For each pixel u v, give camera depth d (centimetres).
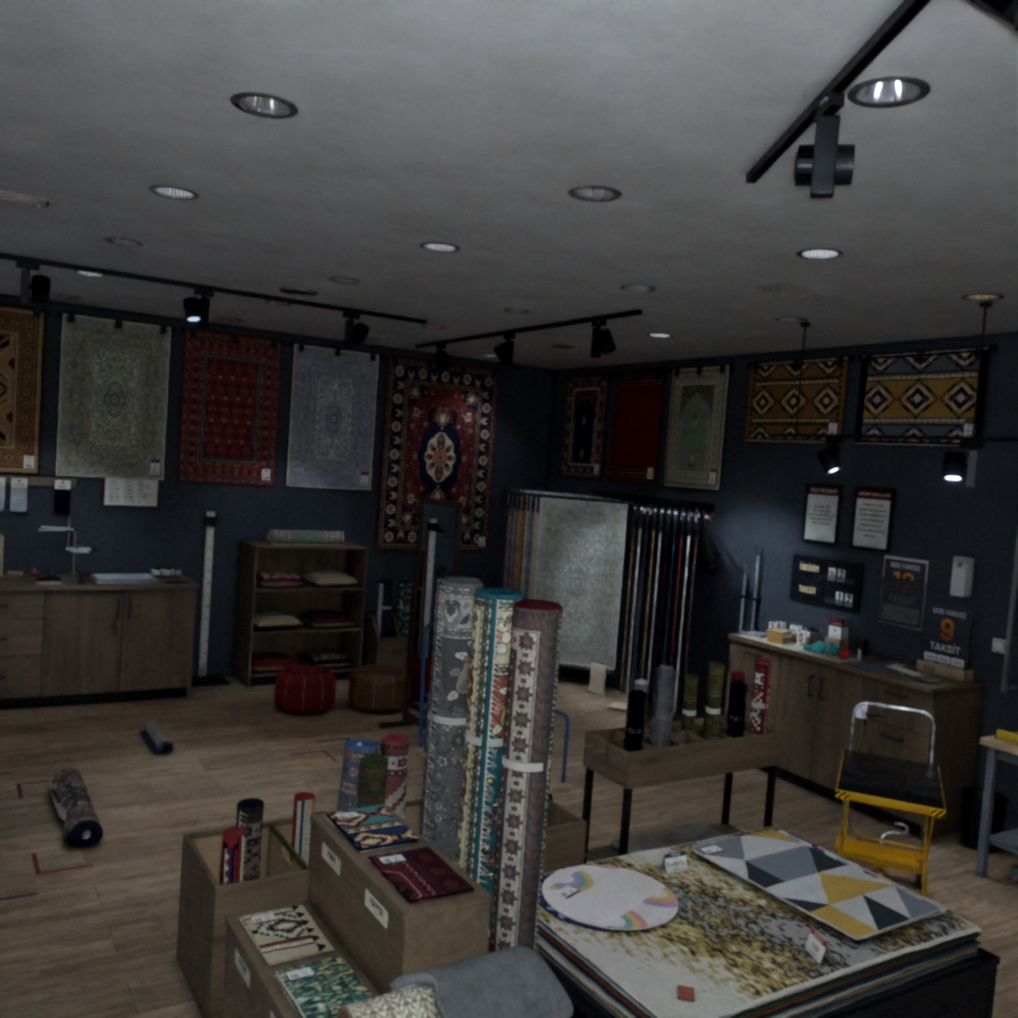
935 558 586.1
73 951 359.9
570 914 325.0
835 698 587.8
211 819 494.5
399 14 206.4
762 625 706.1
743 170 294.5
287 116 274.1
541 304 568.7
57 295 676.5
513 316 623.4
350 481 845.1
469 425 904.4
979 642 559.8
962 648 556.6
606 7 196.6
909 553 601.8
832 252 396.2
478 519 918.6
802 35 202.8
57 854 441.0
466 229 395.8
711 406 756.9
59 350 713.2
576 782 593.2
